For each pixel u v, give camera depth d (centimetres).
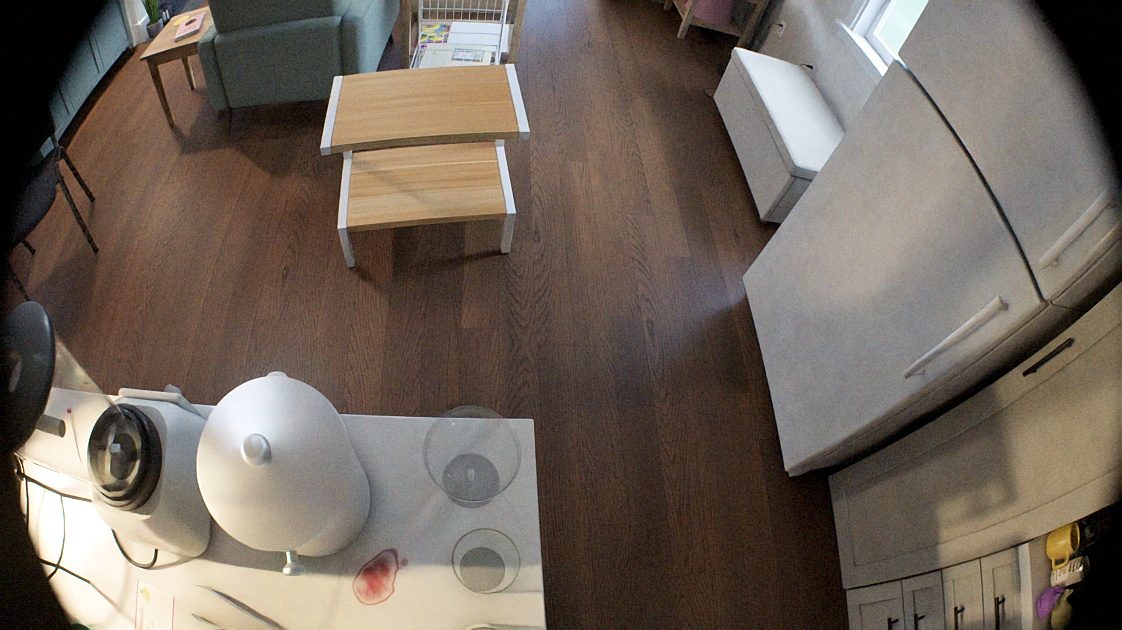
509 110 146.9
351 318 171.4
